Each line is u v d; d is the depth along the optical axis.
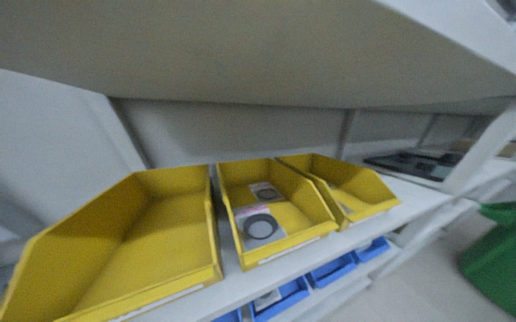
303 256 0.222
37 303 0.130
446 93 0.277
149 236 0.256
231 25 0.081
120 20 0.077
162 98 0.345
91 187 0.406
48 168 0.352
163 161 0.447
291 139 0.600
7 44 0.101
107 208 0.230
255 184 0.462
